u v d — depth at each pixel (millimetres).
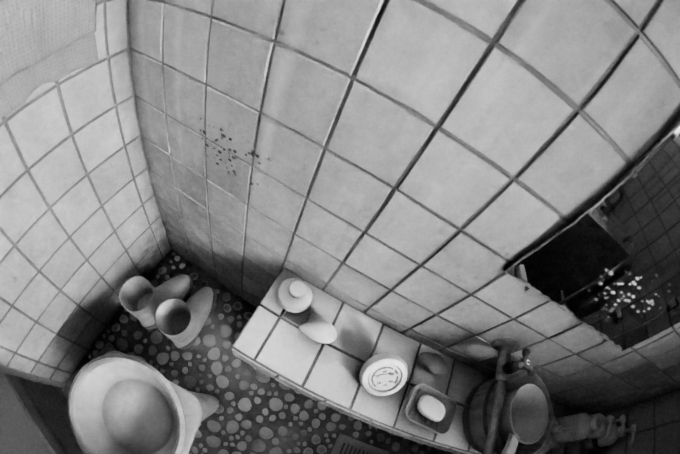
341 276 573
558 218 301
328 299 632
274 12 270
